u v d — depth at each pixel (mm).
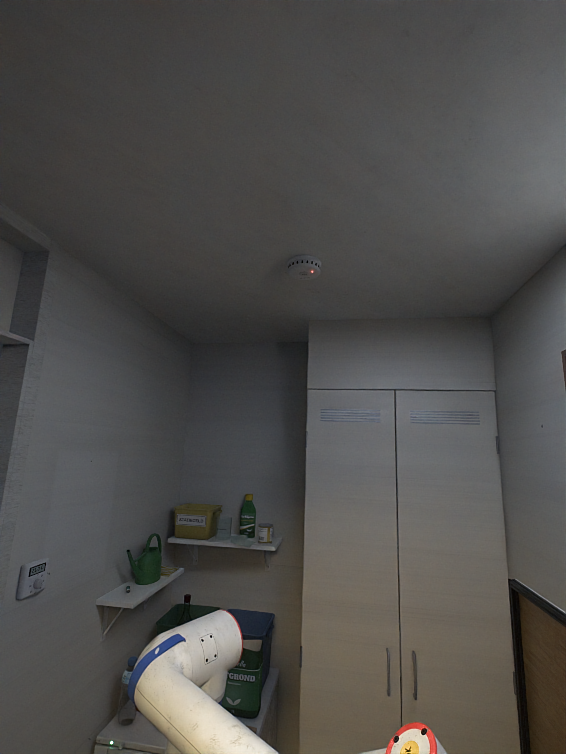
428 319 1698
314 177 864
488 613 1438
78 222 1071
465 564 1483
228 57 608
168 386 1930
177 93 672
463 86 641
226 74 635
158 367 1828
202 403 2152
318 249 1167
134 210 1008
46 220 1067
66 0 538
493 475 1530
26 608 1081
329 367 1725
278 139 763
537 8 527
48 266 1148
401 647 1461
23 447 1062
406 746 519
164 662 691
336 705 1456
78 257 1270
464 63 604
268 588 1902
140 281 1436
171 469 1966
